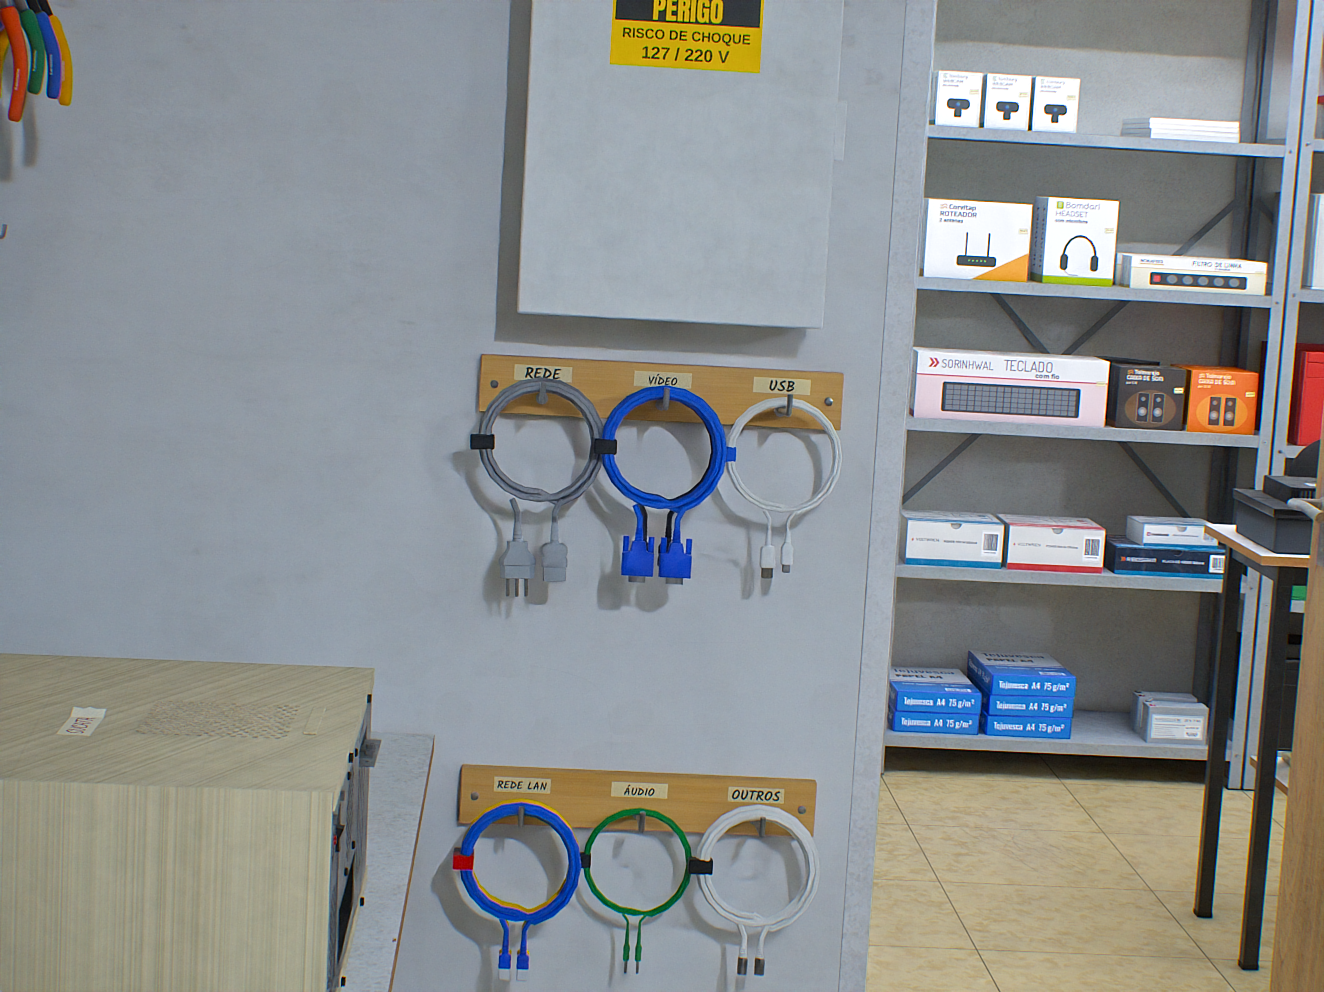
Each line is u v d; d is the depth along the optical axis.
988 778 6.152
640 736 2.677
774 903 2.709
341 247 2.591
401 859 2.158
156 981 1.672
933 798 5.923
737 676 2.673
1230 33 6.345
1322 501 3.618
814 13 2.489
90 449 2.606
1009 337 6.422
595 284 2.514
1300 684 3.711
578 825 2.668
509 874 2.690
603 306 2.518
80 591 2.626
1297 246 6.003
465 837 2.593
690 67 2.490
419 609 2.646
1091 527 6.122
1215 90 6.362
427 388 2.615
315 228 2.587
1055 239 5.990
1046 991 4.558
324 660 2.648
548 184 2.498
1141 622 6.541
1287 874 3.730
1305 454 4.976
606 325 2.615
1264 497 4.793
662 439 2.635
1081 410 6.050
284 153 2.575
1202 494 6.502
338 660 2.649
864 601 2.669
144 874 1.662
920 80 2.597
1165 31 6.336
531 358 2.598
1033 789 6.067
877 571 2.665
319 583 2.637
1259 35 6.327
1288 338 6.032
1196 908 5.086
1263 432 6.060
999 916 5.005
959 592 6.505
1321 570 3.645
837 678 2.679
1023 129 5.951
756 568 2.658
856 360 2.634
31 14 2.256
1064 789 6.085
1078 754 6.467
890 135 2.603
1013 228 5.982
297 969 1.676
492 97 2.578
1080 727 6.325
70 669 1.997
